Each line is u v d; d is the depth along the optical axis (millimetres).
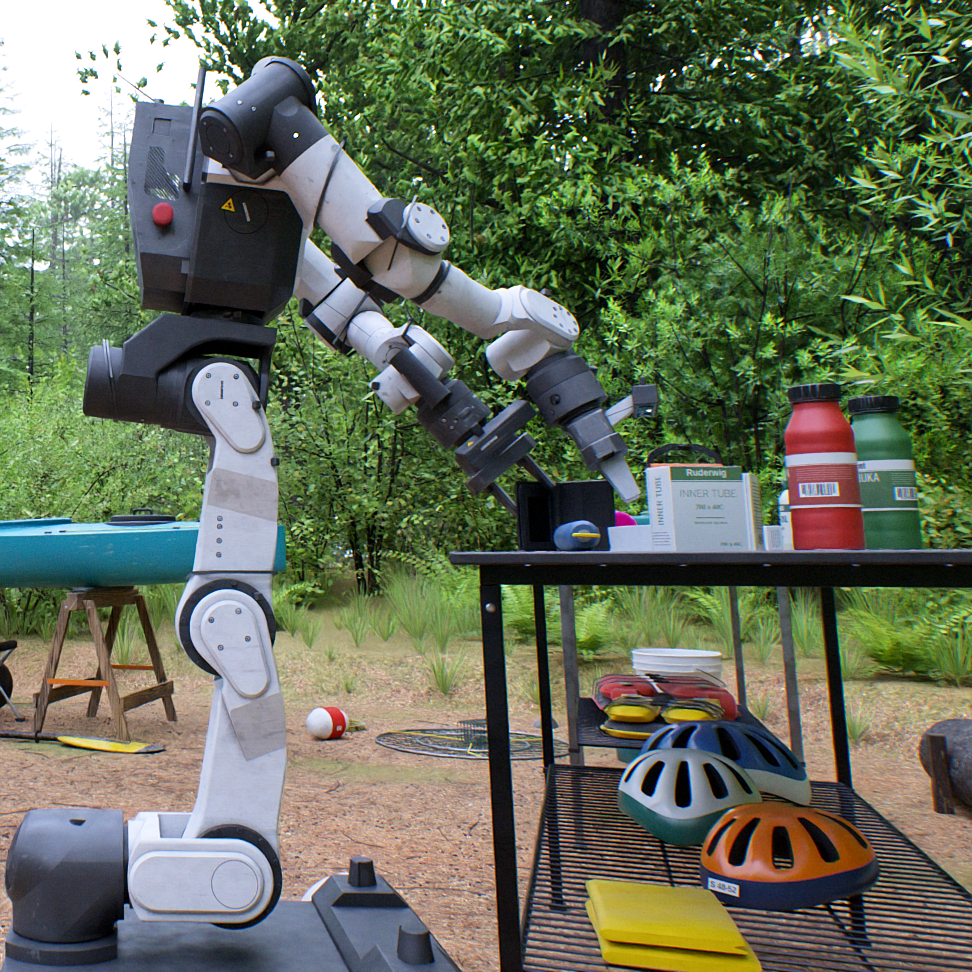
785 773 1997
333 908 1787
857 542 1345
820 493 1359
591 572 1223
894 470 1462
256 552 1712
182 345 1748
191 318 1753
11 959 1629
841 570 1130
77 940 1635
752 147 10721
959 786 3214
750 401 10538
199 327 1750
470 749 4343
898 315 5814
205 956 1639
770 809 1491
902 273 8677
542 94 10498
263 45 14146
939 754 3307
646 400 1550
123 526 4866
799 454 1380
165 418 1766
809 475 1369
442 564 9121
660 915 1264
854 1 11848
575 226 10430
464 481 10113
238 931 1747
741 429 8936
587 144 10169
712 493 1273
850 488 1353
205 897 1606
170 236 1738
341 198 1571
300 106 1592
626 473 1571
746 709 3569
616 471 1577
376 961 1519
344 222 1576
